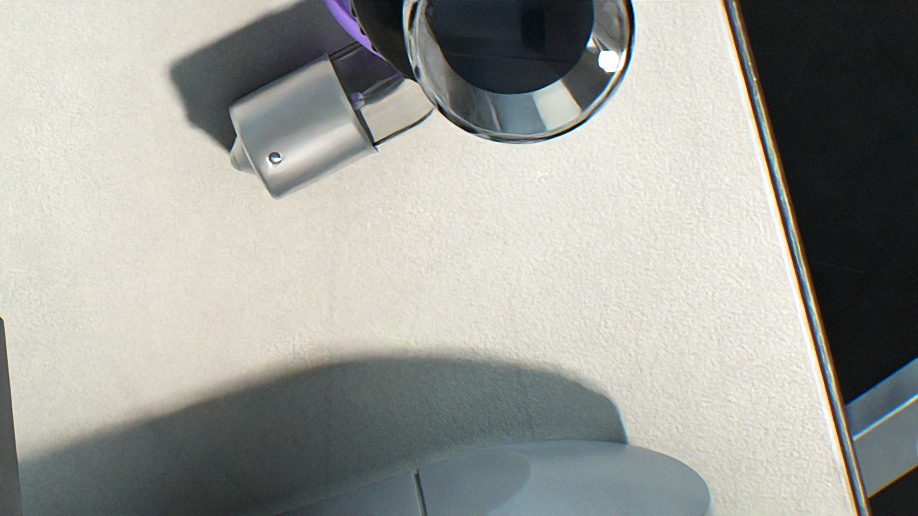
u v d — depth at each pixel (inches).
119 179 11.92
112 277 12.06
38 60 11.79
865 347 48.59
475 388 12.04
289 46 11.66
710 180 11.64
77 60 11.77
